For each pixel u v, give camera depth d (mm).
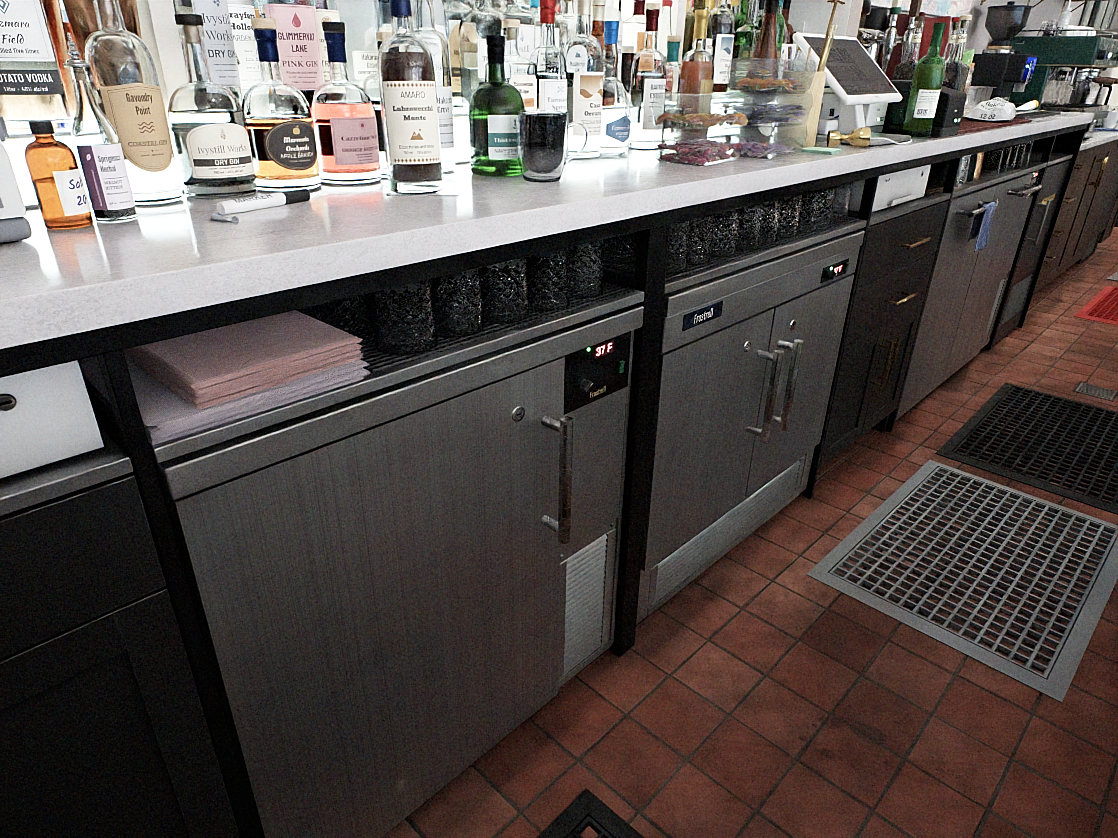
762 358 1708
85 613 743
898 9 2399
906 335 2495
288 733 1001
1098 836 1301
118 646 781
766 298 1623
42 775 774
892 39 2439
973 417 2842
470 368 1022
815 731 1498
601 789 1369
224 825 971
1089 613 1824
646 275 1264
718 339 1524
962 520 2201
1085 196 4224
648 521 1562
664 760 1428
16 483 677
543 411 1178
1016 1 4140
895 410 2680
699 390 1535
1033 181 3112
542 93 1400
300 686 989
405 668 1136
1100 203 4688
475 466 1102
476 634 1242
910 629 1772
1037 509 2251
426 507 1054
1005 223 2951
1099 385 3160
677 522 1663
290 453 854
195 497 789
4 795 751
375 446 948
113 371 688
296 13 1105
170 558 791
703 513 1749
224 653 882
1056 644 1726
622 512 1505
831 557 2017
